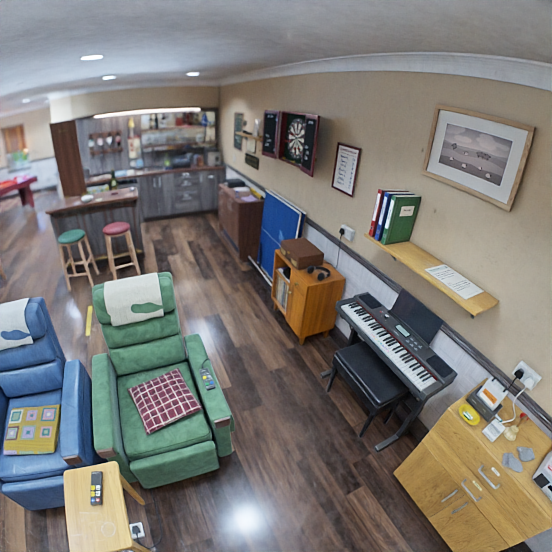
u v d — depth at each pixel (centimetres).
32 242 422.5
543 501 79.1
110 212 342.5
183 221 519.0
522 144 103.7
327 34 130.7
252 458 186.4
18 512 117.1
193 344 187.5
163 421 147.6
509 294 128.0
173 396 158.8
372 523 149.4
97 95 392.3
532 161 102.2
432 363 166.4
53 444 123.8
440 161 150.0
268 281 352.6
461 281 146.7
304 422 214.4
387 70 163.5
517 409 123.0
